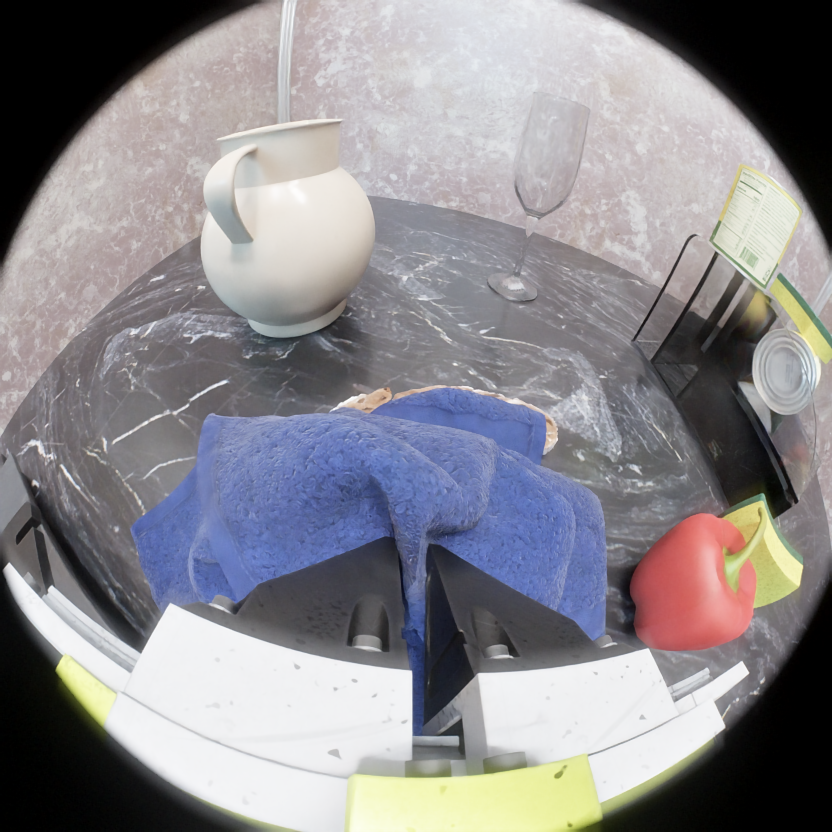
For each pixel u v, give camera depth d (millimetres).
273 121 388
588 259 436
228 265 172
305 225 169
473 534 118
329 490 96
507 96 301
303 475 95
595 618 124
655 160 283
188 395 208
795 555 92
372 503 104
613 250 433
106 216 215
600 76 216
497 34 213
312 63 300
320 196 168
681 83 153
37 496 126
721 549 108
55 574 74
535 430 187
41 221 120
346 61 295
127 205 238
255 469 102
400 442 103
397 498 91
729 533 115
